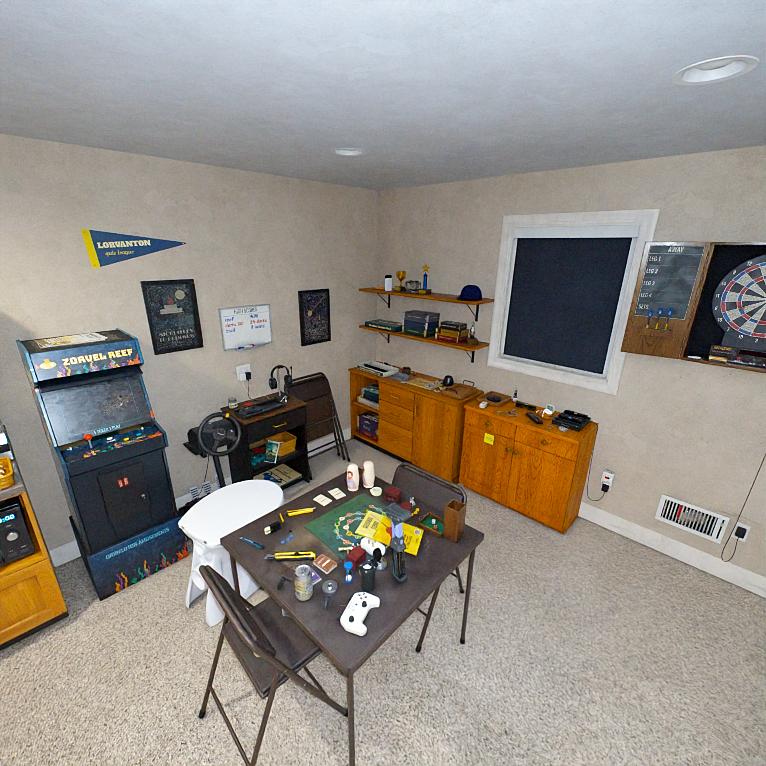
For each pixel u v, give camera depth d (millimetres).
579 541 2784
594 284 2626
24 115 1620
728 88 1261
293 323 3367
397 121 1637
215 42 1014
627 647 2047
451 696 1814
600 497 2911
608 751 1622
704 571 2538
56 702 1770
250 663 1493
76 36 993
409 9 863
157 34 979
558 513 2748
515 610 2248
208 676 1885
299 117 1602
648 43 992
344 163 2487
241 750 1482
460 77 1205
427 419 3341
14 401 2176
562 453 2623
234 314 2959
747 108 1437
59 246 2152
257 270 3014
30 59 1122
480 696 1815
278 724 1700
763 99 1349
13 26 951
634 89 1279
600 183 2442
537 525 2939
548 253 2782
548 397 3005
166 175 2431
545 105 1432
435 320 3430
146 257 2462
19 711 1735
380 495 2086
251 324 3080
